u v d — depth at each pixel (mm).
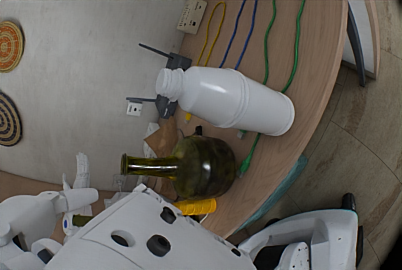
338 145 453
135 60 635
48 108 625
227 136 321
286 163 183
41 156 722
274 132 187
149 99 689
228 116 146
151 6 544
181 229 50
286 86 196
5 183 626
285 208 662
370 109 285
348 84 411
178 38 631
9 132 594
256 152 242
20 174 736
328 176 472
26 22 428
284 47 202
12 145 624
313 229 307
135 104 696
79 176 511
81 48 555
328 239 202
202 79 134
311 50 153
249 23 280
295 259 225
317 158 560
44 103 609
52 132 681
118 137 784
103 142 777
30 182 739
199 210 291
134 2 522
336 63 118
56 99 618
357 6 105
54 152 732
